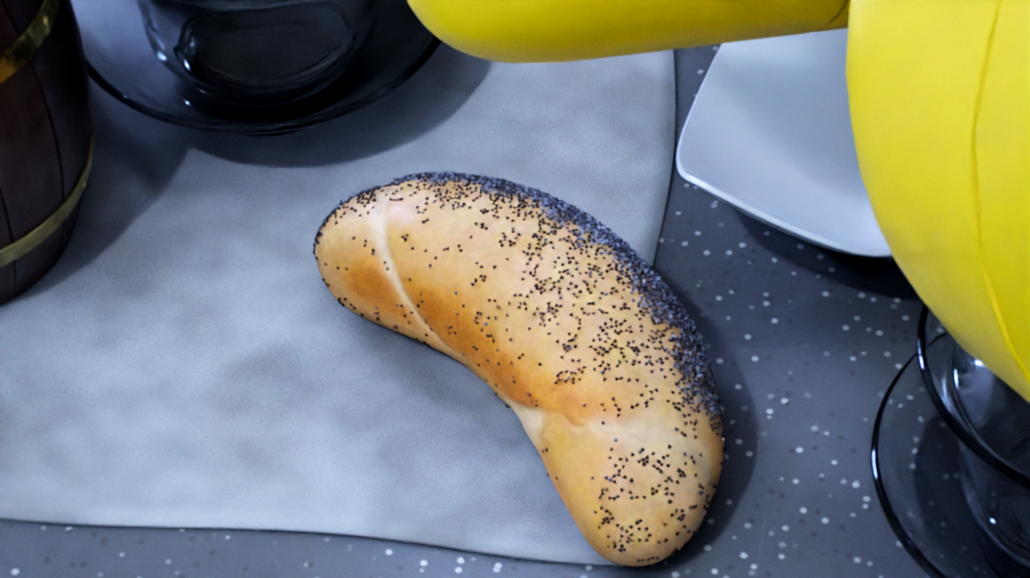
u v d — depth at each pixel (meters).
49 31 0.782
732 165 0.825
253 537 0.773
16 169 0.788
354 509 0.777
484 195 0.796
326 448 0.792
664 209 0.852
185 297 0.834
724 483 0.782
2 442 0.797
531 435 0.773
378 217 0.800
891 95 0.266
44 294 0.836
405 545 0.770
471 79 0.894
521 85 0.891
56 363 0.817
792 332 0.819
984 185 0.250
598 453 0.748
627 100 0.884
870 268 0.832
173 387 0.810
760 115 0.844
